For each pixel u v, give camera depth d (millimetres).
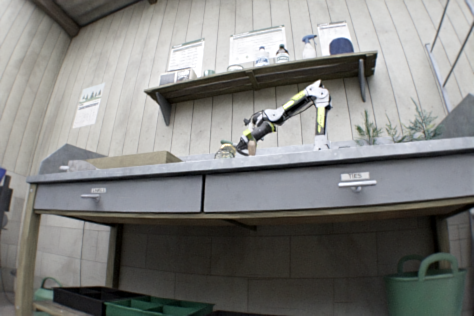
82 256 1865
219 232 1586
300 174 805
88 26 2935
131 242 1760
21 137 2346
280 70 1605
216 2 2263
